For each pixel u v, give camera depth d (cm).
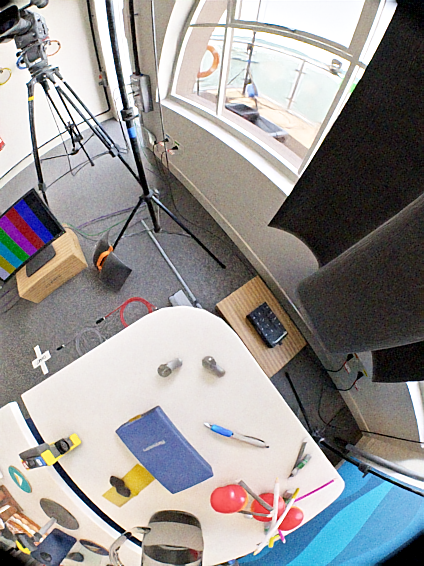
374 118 17.5
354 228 39.5
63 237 99.4
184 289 113.3
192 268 117.9
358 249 28.5
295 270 86.7
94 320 103.9
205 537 15.4
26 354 91.0
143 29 42.4
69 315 103.5
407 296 18.7
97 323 102.0
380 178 26.4
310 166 34.6
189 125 86.8
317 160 32.5
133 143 54.8
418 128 11.6
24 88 71.6
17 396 78.6
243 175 80.2
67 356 94.8
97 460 22.4
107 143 89.3
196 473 21.2
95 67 108.0
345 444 69.6
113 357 30.2
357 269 28.7
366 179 29.5
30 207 66.3
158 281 114.1
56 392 26.4
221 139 75.7
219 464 24.3
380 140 20.5
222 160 85.5
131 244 121.5
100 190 137.4
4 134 97.8
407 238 17.0
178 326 32.9
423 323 16.4
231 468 24.0
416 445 29.9
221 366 31.0
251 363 31.4
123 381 28.9
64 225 102.4
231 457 24.9
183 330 32.8
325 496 19.0
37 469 17.7
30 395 25.0
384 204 28.5
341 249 45.7
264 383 30.2
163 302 110.1
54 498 14.8
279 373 99.1
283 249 86.7
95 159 152.6
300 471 23.1
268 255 100.8
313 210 47.0
